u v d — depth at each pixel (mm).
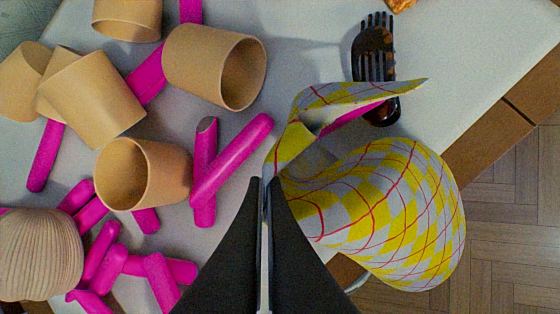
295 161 319
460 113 384
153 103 535
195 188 449
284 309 92
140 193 503
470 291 1096
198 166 475
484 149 375
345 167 281
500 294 1067
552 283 1022
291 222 129
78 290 513
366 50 381
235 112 484
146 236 531
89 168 578
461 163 382
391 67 370
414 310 1152
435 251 303
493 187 1084
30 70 535
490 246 1081
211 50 408
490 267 1079
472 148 379
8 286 452
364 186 225
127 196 483
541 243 1034
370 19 411
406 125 403
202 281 99
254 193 150
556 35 355
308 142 149
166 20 532
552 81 355
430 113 395
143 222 508
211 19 503
